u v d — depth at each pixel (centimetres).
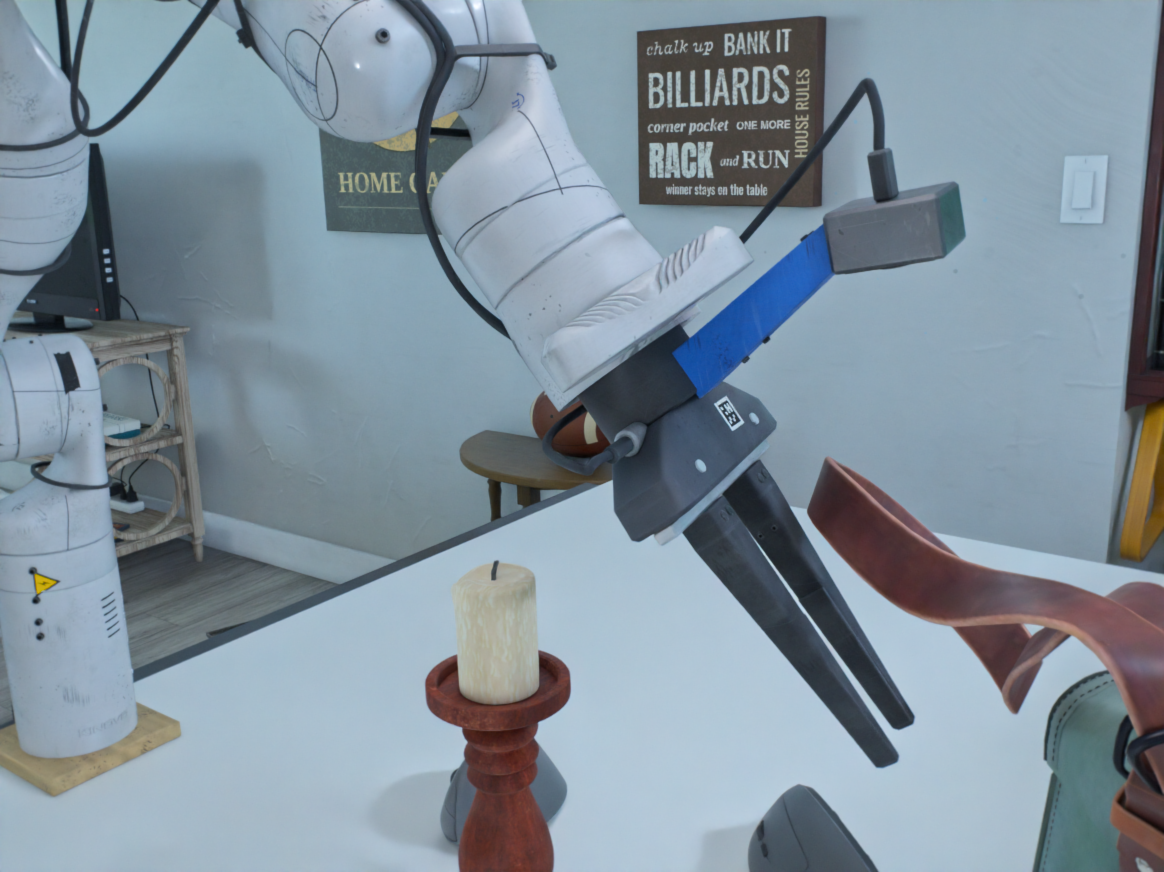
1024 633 56.8
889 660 109.2
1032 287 208.6
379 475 320.9
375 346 310.8
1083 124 197.9
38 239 76.3
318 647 115.2
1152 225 198.1
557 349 42.4
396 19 46.3
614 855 80.8
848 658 51.1
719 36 229.3
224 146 329.1
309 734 98.3
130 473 393.7
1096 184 198.3
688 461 46.0
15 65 68.2
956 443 223.1
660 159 243.1
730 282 244.1
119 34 345.8
